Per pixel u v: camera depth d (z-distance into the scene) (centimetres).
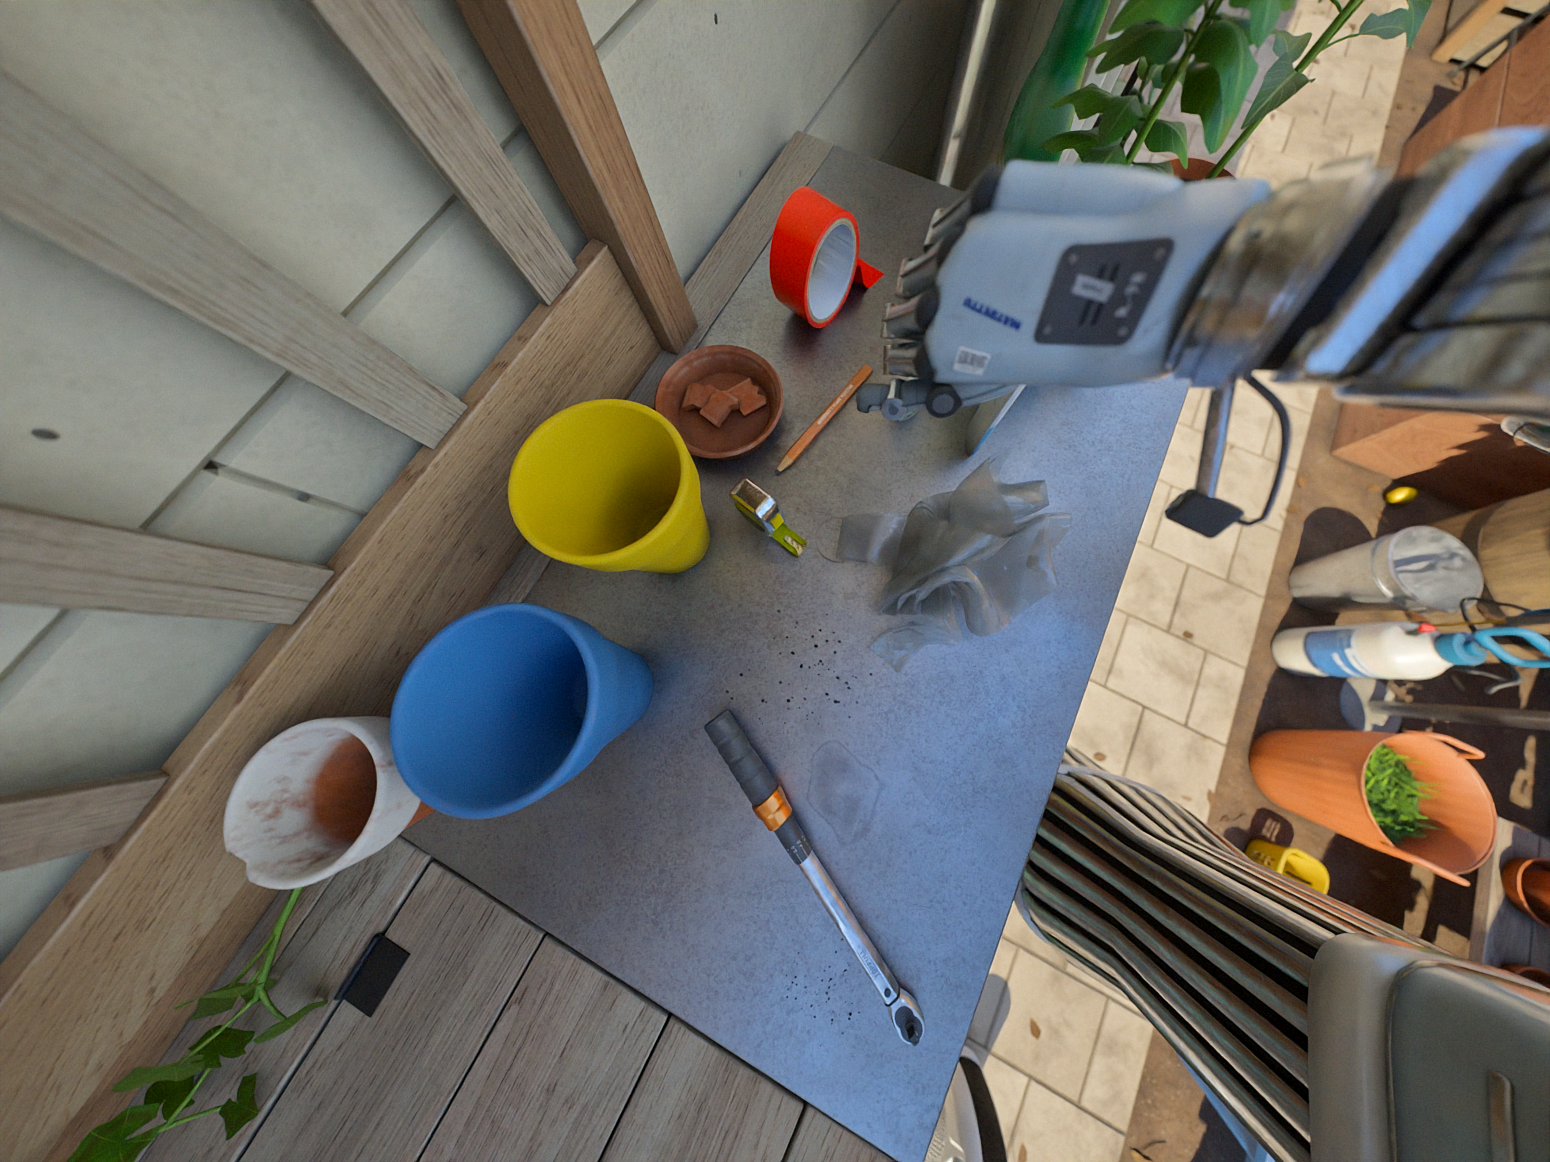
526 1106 25.6
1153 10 17.4
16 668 17.5
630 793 29.8
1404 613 115.7
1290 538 127.0
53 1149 23.0
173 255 14.6
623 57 28.0
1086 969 44.0
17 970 18.9
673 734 30.7
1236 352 12.7
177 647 21.4
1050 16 49.4
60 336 15.1
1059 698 31.2
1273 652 118.1
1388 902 104.0
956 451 36.1
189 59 15.0
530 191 26.6
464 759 21.6
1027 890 53.1
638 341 35.4
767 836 29.1
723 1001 26.8
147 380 17.1
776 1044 26.3
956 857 28.7
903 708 31.1
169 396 17.8
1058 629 32.5
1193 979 32.3
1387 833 90.0
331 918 28.0
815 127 51.2
